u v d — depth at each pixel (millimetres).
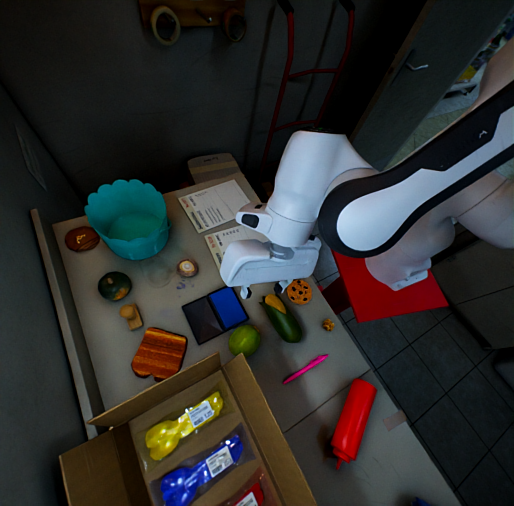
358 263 834
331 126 2017
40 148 1039
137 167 1454
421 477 579
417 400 1536
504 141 241
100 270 668
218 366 507
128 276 674
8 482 279
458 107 3313
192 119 1372
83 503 335
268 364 633
